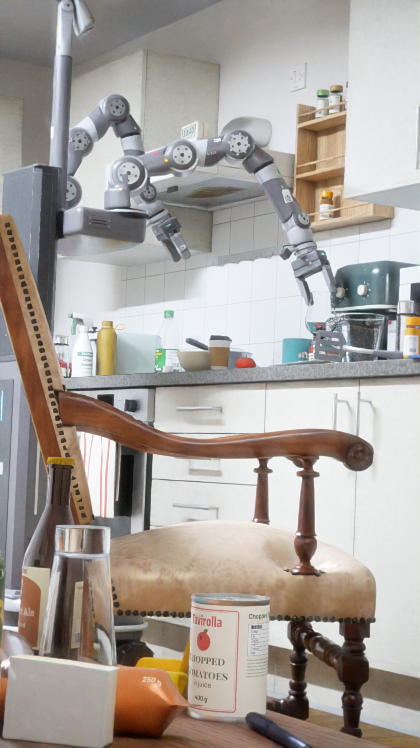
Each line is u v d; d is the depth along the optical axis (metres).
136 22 5.745
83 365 5.095
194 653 1.351
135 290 5.829
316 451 2.716
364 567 2.720
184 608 2.675
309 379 3.848
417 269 3.759
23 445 3.994
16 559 3.977
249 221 5.171
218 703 1.331
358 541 3.641
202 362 4.427
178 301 5.545
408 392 3.517
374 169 4.075
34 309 2.684
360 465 2.720
